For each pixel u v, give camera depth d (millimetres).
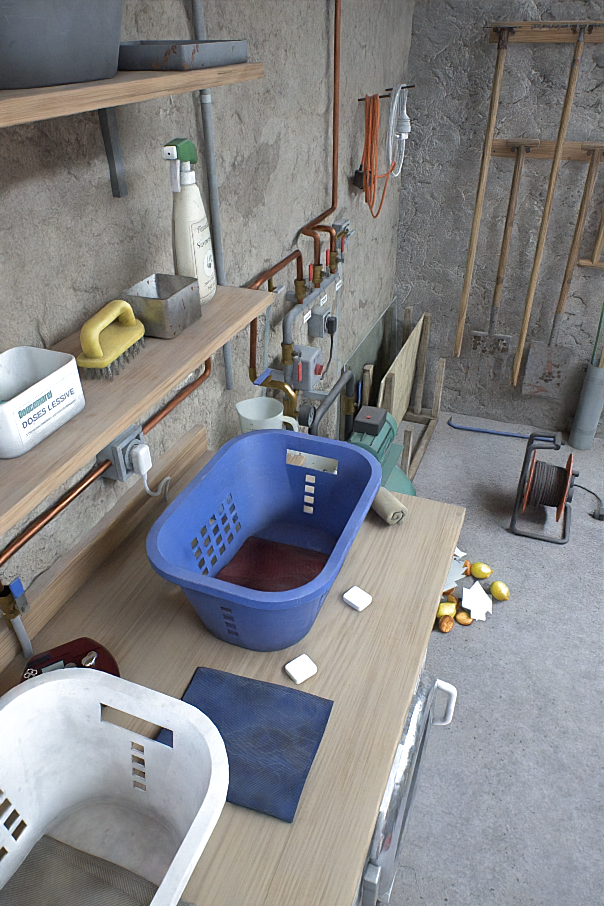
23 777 811
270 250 1778
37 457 777
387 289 3128
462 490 2915
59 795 855
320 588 941
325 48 1845
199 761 760
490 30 2511
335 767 919
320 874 805
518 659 2149
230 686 1025
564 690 2048
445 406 3475
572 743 1900
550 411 3273
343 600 1181
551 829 1701
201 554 1166
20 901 775
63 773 852
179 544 1103
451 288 3115
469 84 2643
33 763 822
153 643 1106
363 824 854
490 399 3361
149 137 1185
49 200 990
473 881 1602
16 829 854
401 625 1131
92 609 1171
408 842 1679
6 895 780
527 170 2729
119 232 1165
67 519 1176
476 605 2284
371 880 1158
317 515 1323
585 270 2853
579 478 2977
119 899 776
